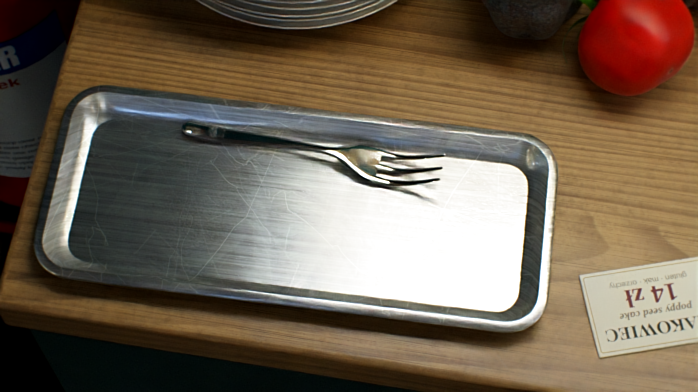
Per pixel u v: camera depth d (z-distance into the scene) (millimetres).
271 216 790
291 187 797
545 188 785
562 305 770
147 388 867
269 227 787
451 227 787
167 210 792
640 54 776
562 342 761
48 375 1605
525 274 774
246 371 806
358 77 828
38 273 778
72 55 835
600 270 778
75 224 788
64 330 788
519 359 758
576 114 818
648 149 809
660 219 791
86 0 850
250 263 778
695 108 819
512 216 790
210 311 769
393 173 798
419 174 800
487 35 840
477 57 834
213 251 781
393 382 775
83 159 804
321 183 798
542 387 751
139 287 761
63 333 793
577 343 761
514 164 802
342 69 831
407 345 761
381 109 820
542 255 767
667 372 754
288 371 794
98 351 818
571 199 796
